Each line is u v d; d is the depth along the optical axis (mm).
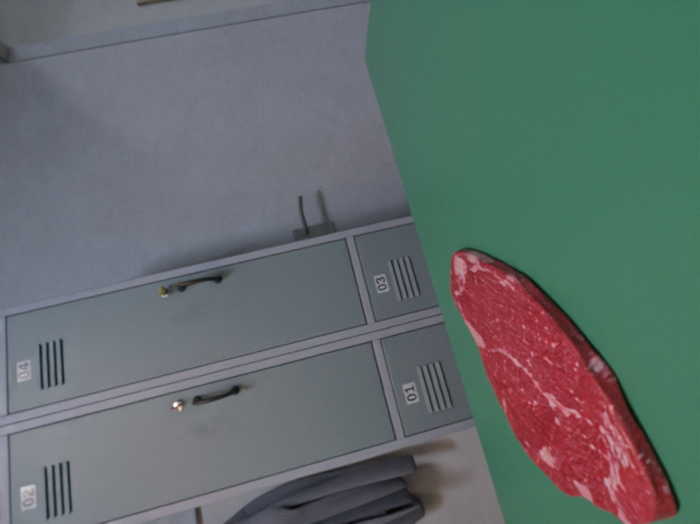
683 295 159
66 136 1135
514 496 413
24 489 655
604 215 192
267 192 1112
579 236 214
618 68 164
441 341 748
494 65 259
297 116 1181
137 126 1152
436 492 1078
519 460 376
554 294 252
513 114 250
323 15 1286
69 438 679
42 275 1025
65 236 1056
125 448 679
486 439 464
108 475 666
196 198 1099
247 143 1151
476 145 313
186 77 1203
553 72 204
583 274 218
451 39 313
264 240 1074
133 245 1056
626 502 206
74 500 655
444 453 1105
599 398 209
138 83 1191
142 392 704
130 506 655
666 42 141
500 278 297
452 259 397
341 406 710
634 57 156
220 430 692
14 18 1441
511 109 251
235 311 748
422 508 1010
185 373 715
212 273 766
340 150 1156
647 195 165
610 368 212
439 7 320
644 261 174
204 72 1210
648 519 192
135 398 701
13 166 1104
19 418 684
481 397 447
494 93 267
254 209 1097
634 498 198
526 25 217
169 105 1175
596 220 198
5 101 1157
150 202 1091
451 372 734
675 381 172
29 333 723
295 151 1150
